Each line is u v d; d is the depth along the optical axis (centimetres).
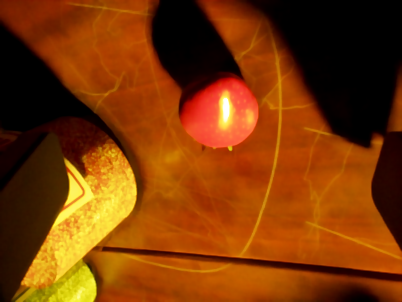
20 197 8.0
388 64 9.5
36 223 8.7
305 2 9.8
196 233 16.0
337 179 11.7
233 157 13.2
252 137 12.4
